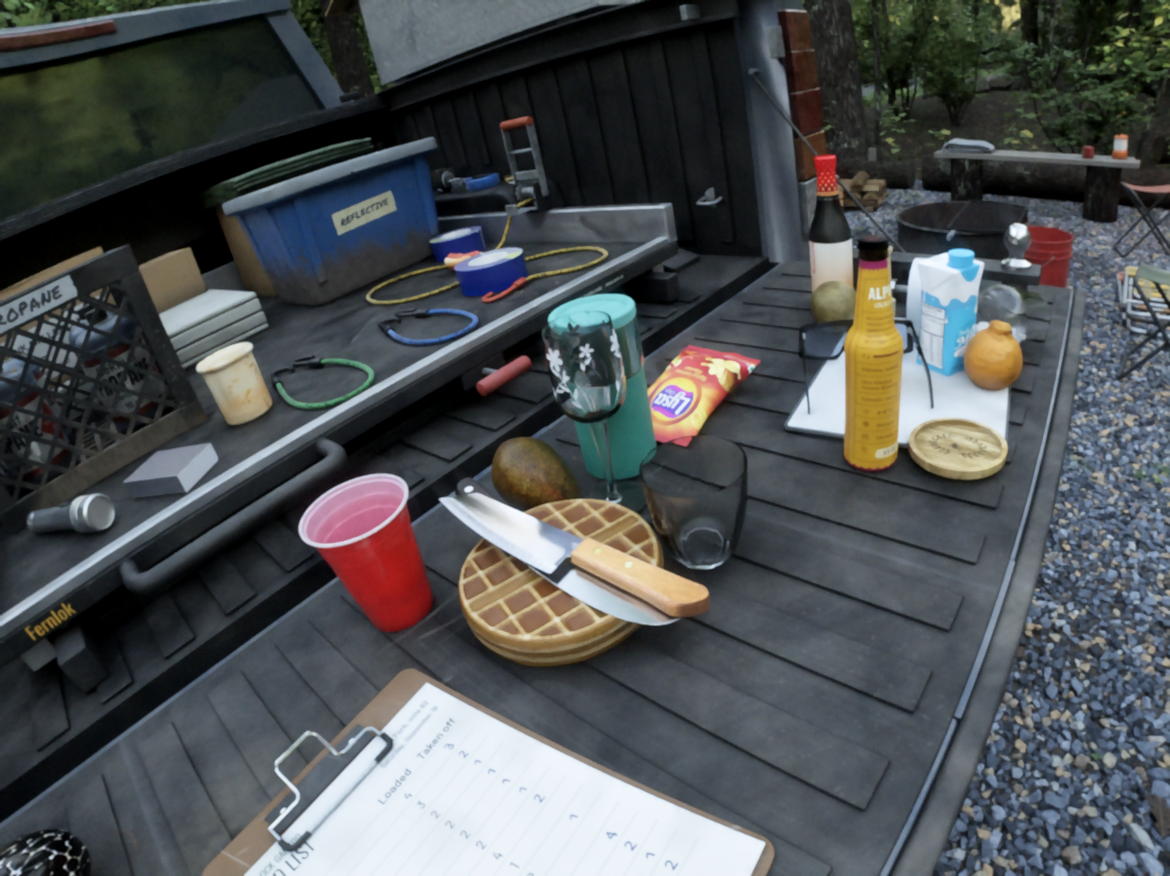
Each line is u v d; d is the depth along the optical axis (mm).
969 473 532
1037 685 1114
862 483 581
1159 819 814
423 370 807
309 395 838
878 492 564
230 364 760
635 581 456
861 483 581
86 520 595
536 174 1275
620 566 471
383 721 447
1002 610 416
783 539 536
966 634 406
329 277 1301
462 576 526
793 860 305
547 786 375
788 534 545
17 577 573
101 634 599
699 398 725
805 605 471
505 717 433
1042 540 460
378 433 847
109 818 393
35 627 505
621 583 468
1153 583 1218
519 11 1337
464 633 523
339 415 731
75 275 676
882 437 561
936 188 4868
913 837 300
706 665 444
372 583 497
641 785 366
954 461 556
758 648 445
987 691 364
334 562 484
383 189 1335
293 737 453
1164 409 1742
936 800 313
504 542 526
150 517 627
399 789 390
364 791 392
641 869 316
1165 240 2722
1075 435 1764
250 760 433
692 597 434
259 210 1225
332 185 1239
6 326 626
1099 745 960
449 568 598
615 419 628
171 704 501
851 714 380
